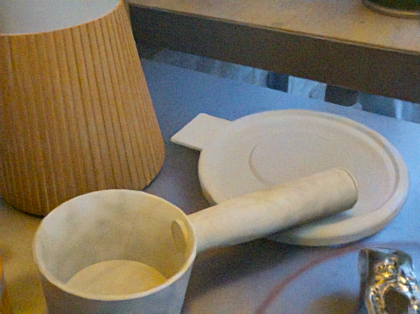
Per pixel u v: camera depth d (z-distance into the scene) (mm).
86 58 203
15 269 212
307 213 200
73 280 192
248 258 212
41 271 147
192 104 332
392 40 355
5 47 192
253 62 418
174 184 258
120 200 190
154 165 258
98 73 209
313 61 385
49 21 190
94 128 219
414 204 237
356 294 193
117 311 145
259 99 334
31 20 188
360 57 361
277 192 197
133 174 243
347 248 214
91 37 201
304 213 199
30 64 197
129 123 232
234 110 323
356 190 215
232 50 423
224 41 423
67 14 192
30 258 217
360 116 309
